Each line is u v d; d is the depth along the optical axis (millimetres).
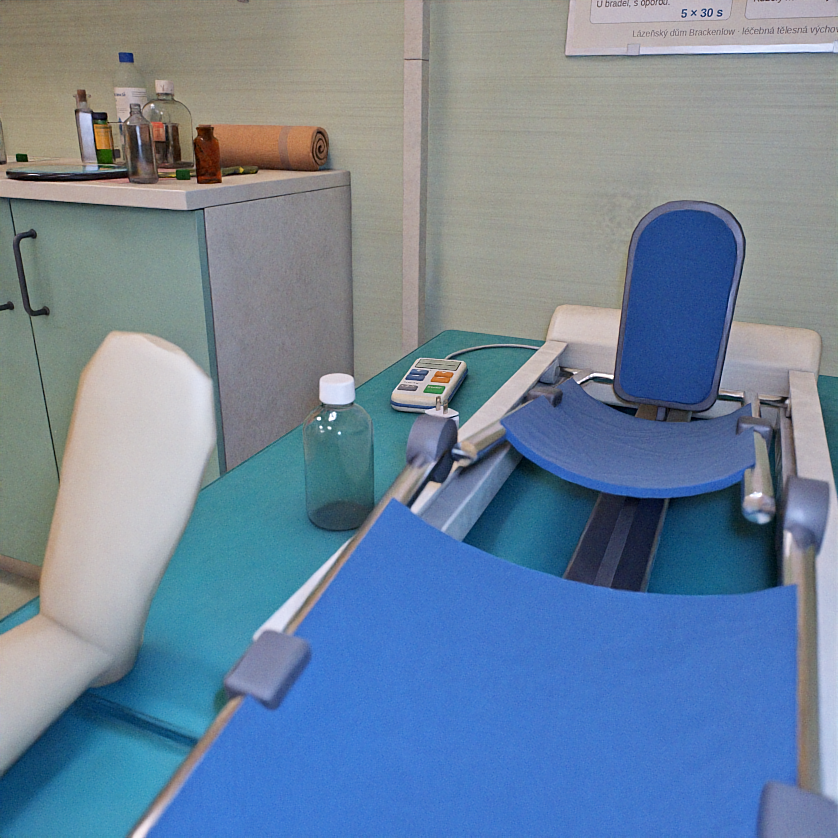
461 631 388
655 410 896
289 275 1361
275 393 1380
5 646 423
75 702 493
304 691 338
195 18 1525
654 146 1275
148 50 1592
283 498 733
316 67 1460
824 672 381
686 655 360
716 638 362
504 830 304
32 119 1774
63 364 1321
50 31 1672
